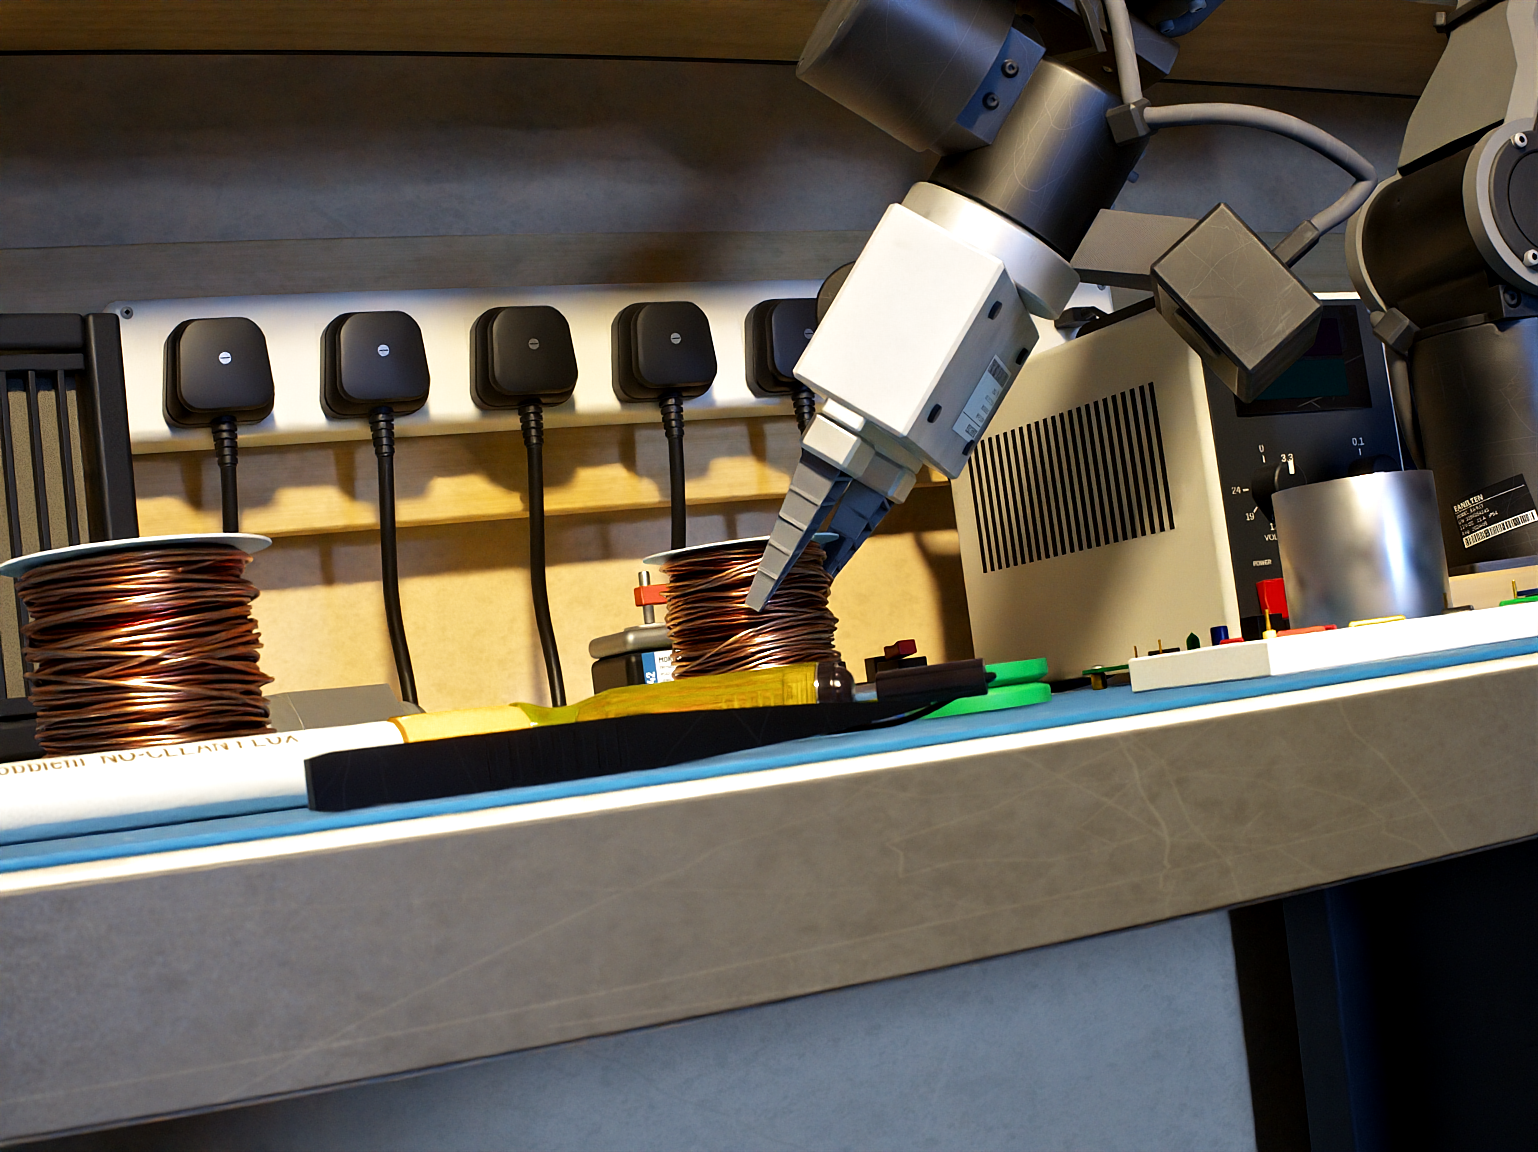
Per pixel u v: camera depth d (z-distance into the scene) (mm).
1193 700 362
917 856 297
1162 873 316
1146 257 650
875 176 1171
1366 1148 1135
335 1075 255
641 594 845
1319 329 880
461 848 266
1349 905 1149
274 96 1015
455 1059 262
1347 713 337
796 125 1151
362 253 985
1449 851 344
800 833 289
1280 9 1098
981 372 667
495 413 966
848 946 290
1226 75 1218
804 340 1015
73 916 243
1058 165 645
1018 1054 1143
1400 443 994
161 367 896
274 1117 954
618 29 1007
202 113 997
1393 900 1149
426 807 297
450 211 1051
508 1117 1006
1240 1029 1216
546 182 1077
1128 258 651
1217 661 473
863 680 1127
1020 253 644
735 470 1062
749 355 1023
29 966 240
